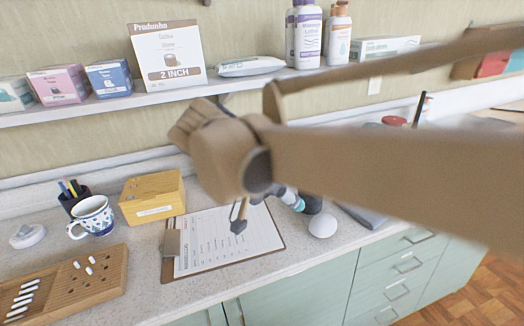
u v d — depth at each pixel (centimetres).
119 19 67.6
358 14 91.7
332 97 105.5
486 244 10.7
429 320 123.9
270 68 66.4
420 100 63.6
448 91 128.7
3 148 72.4
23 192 76.1
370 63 16.9
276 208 74.8
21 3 59.7
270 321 71.2
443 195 11.4
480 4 110.0
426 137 11.2
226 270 57.0
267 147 22.4
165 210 72.3
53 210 80.6
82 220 63.3
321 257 59.3
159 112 83.3
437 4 101.9
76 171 81.9
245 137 22.6
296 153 19.6
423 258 90.1
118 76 53.8
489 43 11.7
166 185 73.1
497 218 10.0
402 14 98.3
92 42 67.9
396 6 95.7
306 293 70.8
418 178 12.1
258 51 85.3
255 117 25.0
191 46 56.2
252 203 40.4
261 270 56.5
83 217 62.7
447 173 10.9
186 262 59.0
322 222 60.6
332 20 67.0
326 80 20.5
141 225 71.8
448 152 10.6
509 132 9.3
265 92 26.8
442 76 123.3
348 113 111.9
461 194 10.8
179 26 53.5
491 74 116.9
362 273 77.7
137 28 51.0
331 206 74.0
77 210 66.0
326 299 77.3
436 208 11.9
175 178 76.1
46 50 65.3
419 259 89.1
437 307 129.0
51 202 80.5
